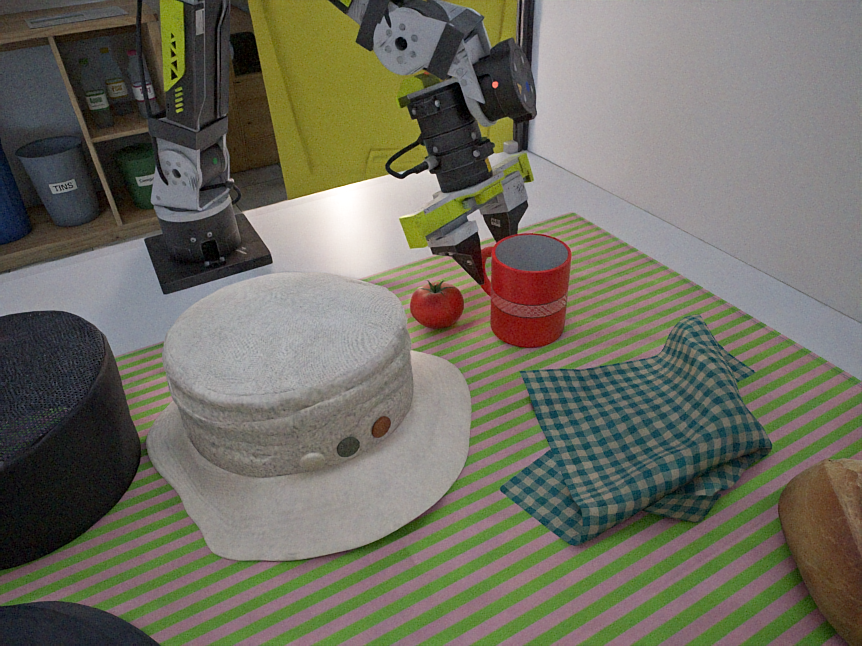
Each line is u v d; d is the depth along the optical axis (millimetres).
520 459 538
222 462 492
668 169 837
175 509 512
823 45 612
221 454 485
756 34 669
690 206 824
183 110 688
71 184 2405
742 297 716
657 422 538
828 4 596
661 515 476
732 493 499
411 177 1033
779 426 554
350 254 838
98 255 875
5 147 2534
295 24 1782
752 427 508
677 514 471
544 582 446
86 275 826
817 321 674
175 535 492
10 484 431
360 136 1974
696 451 483
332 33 1791
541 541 473
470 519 491
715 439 489
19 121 2512
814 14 610
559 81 974
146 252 869
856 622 374
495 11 1733
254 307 491
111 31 2485
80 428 462
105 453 495
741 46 689
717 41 712
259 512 485
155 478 540
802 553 407
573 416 572
